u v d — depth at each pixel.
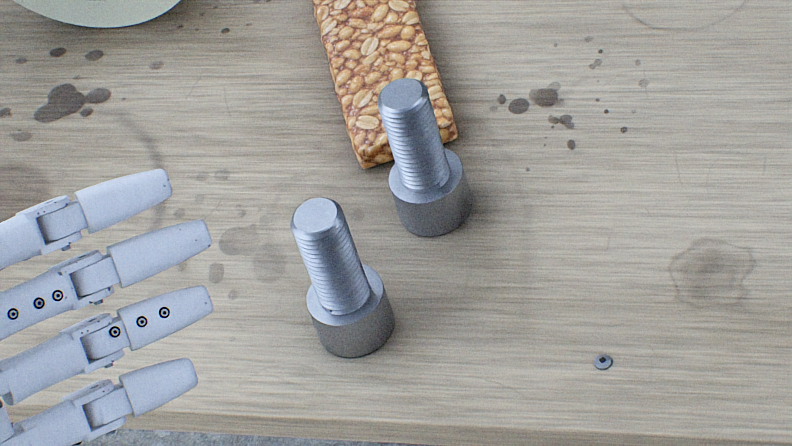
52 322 0.747
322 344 0.708
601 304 0.690
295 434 0.697
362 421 0.681
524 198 0.734
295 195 0.763
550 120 0.757
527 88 0.774
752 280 0.682
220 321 0.727
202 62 0.831
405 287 0.717
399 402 0.681
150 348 0.726
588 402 0.662
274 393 0.697
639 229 0.710
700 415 0.648
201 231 0.593
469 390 0.678
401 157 0.706
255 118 0.799
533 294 0.701
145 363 0.721
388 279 0.722
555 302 0.696
